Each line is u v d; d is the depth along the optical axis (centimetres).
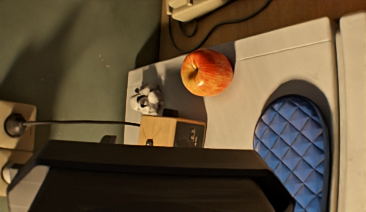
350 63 45.9
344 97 47.2
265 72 56.1
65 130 74.1
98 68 81.0
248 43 59.5
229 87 61.2
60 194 11.5
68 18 77.0
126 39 86.8
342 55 48.2
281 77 53.8
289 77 52.7
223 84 58.9
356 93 44.7
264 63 56.5
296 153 46.9
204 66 56.8
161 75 75.1
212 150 16.0
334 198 44.9
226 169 14.2
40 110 70.8
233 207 11.7
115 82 83.6
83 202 11.2
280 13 66.4
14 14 68.5
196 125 62.0
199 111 65.5
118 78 84.3
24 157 62.9
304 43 51.5
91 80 79.5
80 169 13.5
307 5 62.1
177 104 70.1
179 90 70.3
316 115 46.3
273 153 49.6
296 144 47.1
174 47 86.8
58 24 75.2
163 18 93.1
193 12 79.3
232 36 74.7
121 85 84.6
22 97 68.5
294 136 47.5
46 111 71.7
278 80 54.1
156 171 13.8
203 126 62.6
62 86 74.7
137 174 13.6
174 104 70.8
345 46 46.8
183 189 12.8
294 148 47.2
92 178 12.9
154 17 93.3
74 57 77.2
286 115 49.0
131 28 88.1
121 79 84.8
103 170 13.5
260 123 52.2
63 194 11.5
